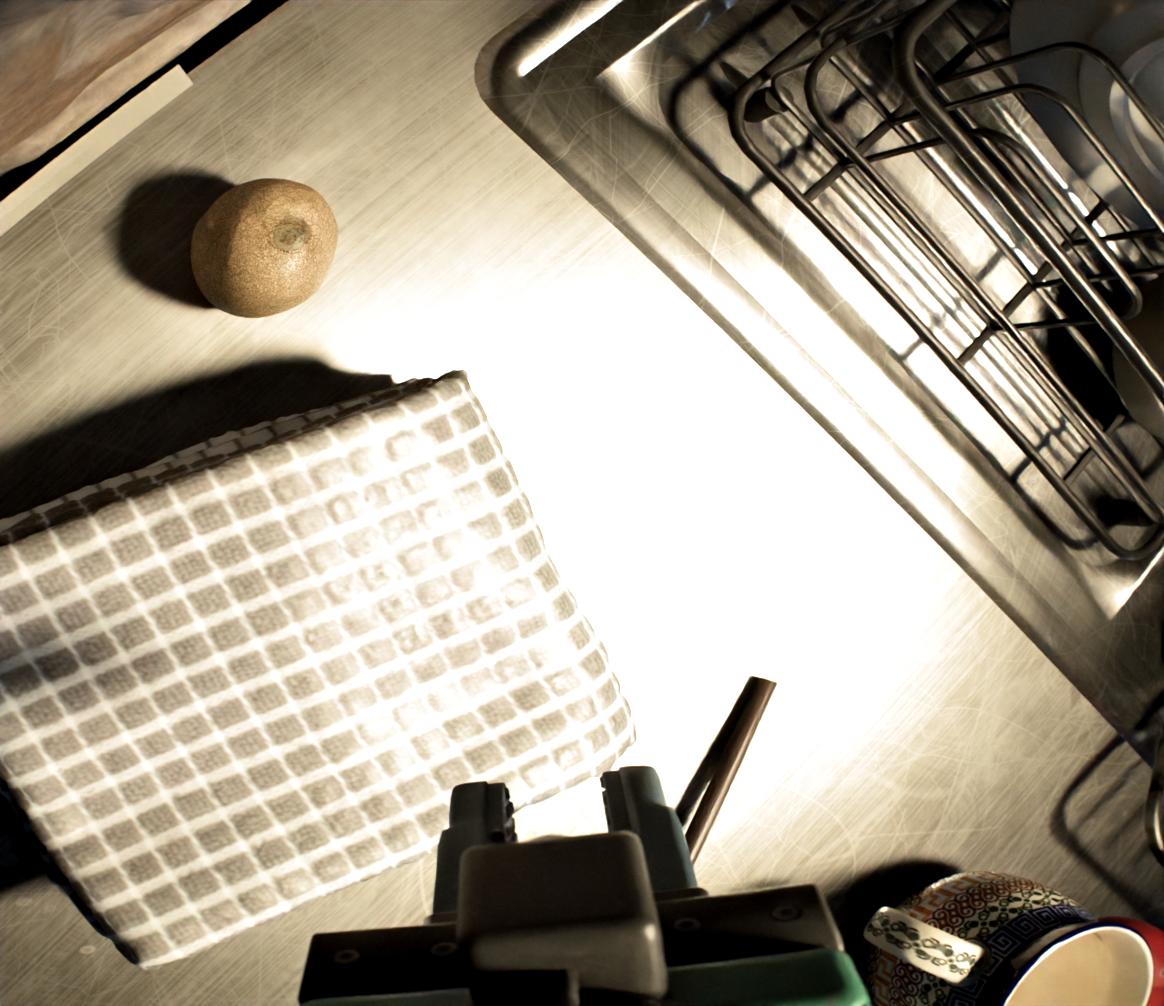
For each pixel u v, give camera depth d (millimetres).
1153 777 557
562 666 389
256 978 426
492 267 442
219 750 354
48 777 336
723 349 481
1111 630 574
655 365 470
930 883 522
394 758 368
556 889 177
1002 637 549
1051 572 555
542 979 168
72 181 382
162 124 392
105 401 393
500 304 444
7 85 224
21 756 332
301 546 352
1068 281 391
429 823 368
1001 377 542
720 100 477
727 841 500
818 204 498
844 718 518
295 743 359
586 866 183
